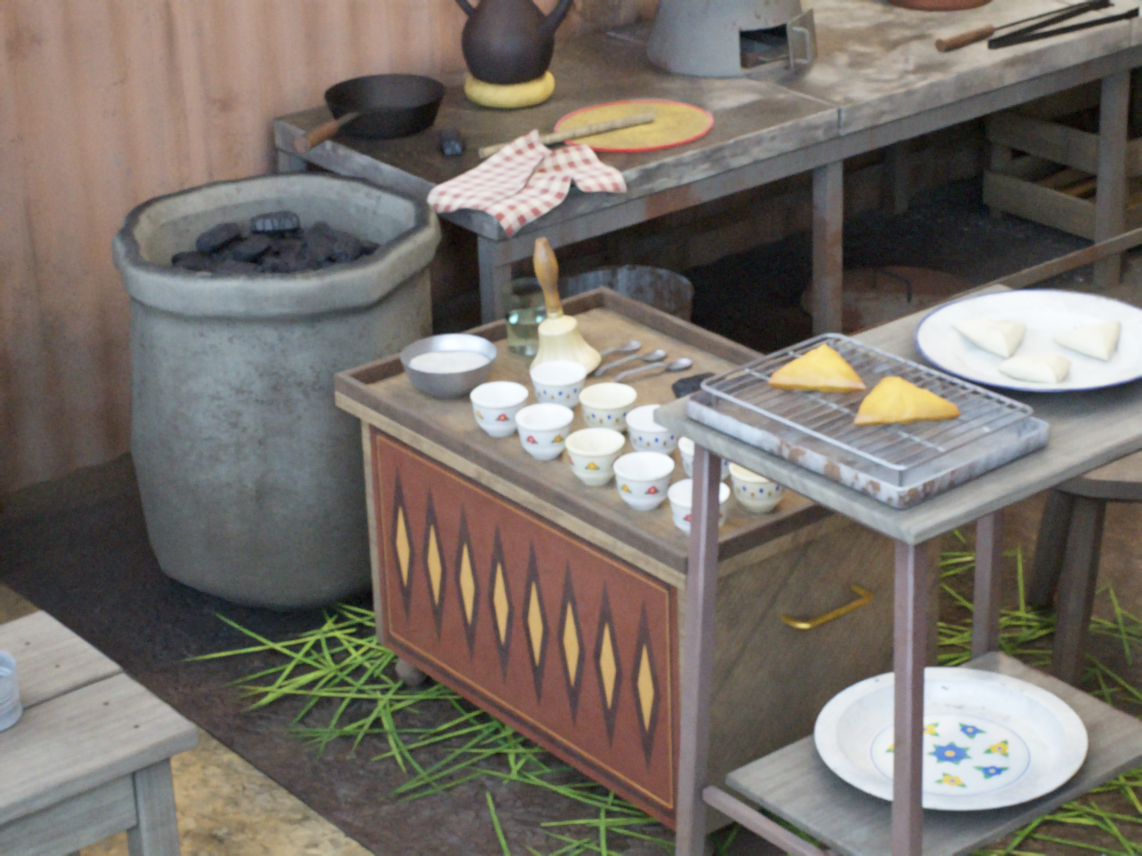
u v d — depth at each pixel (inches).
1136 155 175.65
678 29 158.99
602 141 148.66
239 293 130.01
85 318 151.62
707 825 114.91
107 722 99.54
